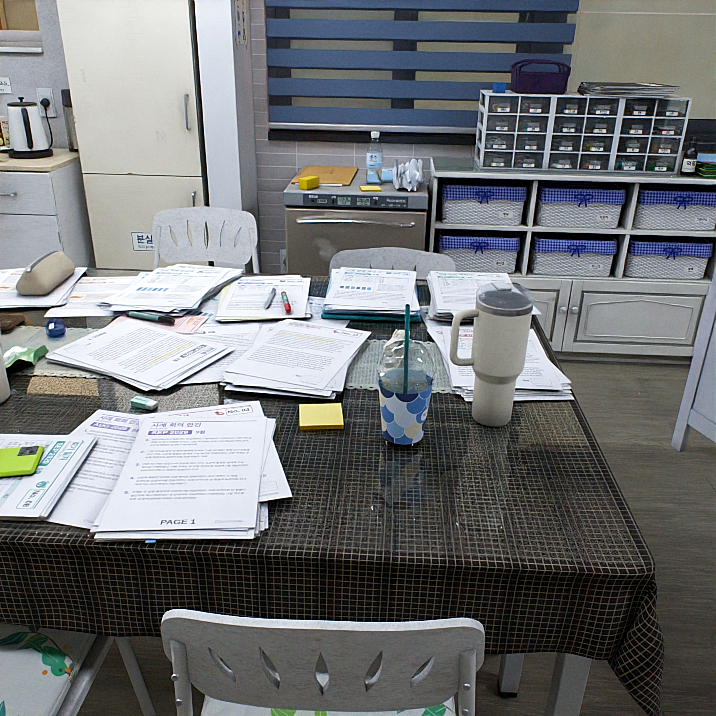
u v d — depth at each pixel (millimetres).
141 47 2703
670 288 2950
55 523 957
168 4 2632
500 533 955
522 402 1300
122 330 1540
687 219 2866
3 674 1003
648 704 940
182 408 1258
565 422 1232
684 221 2871
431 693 832
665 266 2956
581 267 2973
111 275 1931
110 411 1232
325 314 1640
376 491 1039
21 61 3092
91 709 1502
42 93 3137
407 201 2663
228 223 2450
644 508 2178
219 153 2849
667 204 2844
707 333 2290
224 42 2668
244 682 814
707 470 2377
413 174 2677
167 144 2856
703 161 2750
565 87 2735
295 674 786
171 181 2921
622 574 883
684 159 2764
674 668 1626
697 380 2356
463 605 931
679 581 1887
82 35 2697
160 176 2915
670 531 2079
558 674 1057
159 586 950
